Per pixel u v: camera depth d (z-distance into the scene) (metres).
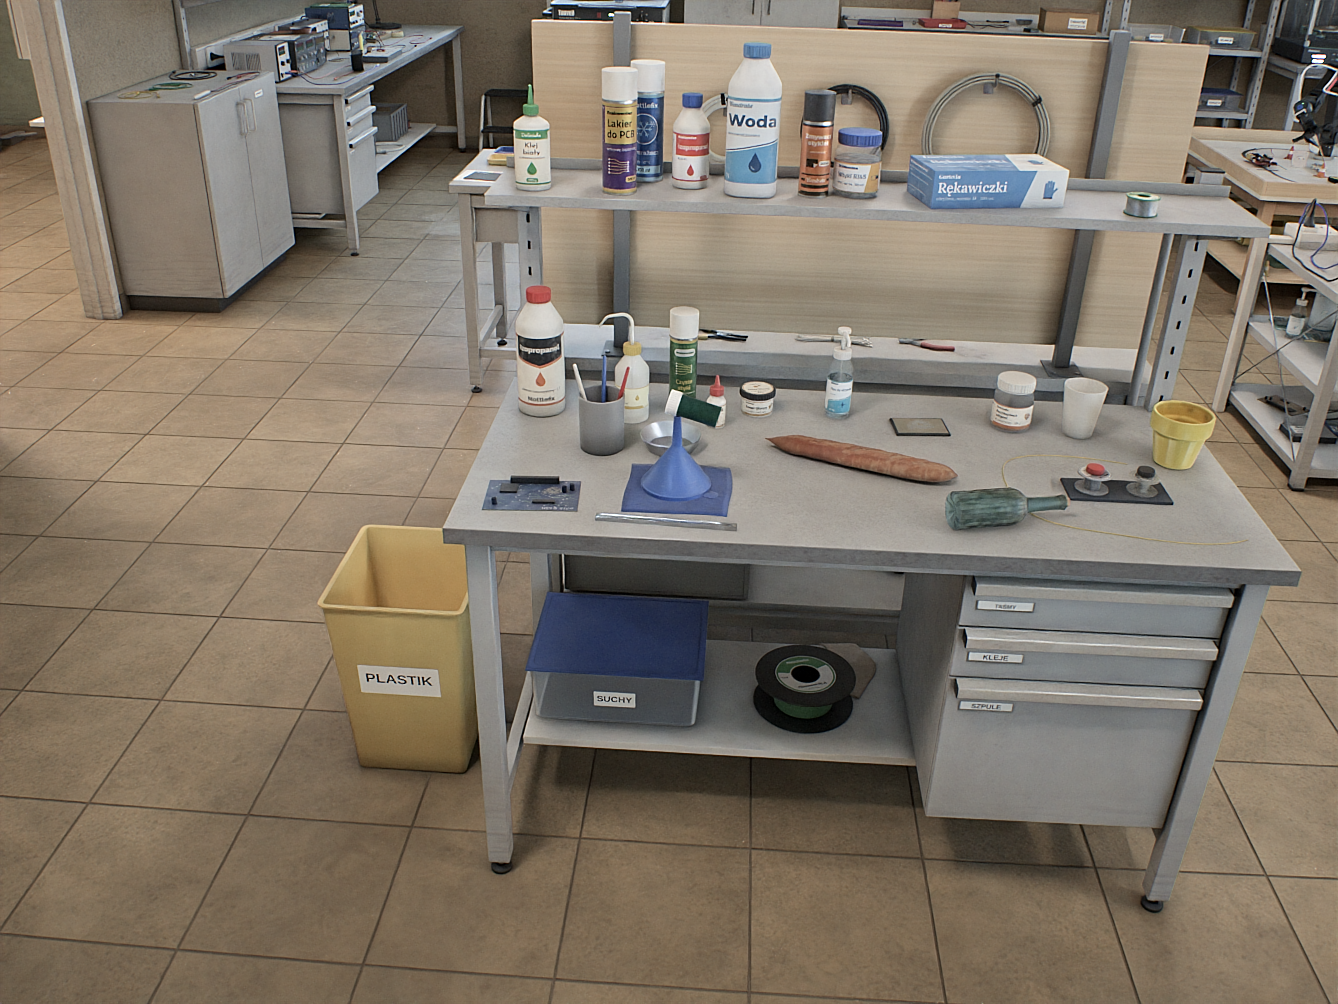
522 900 2.104
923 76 2.132
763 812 2.317
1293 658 2.812
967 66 2.118
